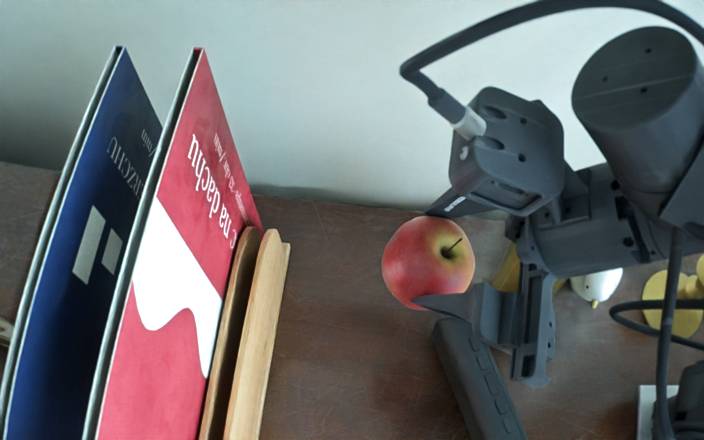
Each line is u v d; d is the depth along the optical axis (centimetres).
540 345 30.1
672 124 20.4
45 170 50.1
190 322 45.0
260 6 47.5
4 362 63.6
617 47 23.9
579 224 28.8
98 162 40.0
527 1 43.1
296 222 71.2
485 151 25.0
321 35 50.0
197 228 44.7
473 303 31.1
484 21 20.0
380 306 66.6
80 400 39.6
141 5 48.3
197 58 41.8
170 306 40.3
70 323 37.9
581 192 28.5
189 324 44.8
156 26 50.8
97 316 42.1
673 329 63.3
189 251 43.4
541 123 26.7
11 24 50.9
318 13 47.6
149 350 36.9
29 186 49.2
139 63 55.9
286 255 68.1
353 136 63.4
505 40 47.4
